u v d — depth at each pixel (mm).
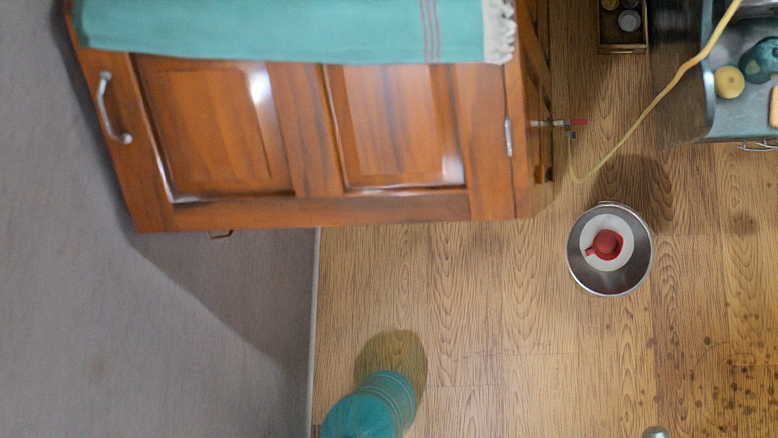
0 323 1091
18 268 1130
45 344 1179
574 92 2486
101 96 1220
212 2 1188
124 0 1188
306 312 2265
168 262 1534
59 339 1211
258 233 1958
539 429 2226
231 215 1354
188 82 1249
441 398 2251
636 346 2281
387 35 1210
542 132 1811
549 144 2170
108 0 1190
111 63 1231
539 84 1770
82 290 1270
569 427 2226
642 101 2475
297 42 1214
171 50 1220
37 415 1156
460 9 1190
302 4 1184
